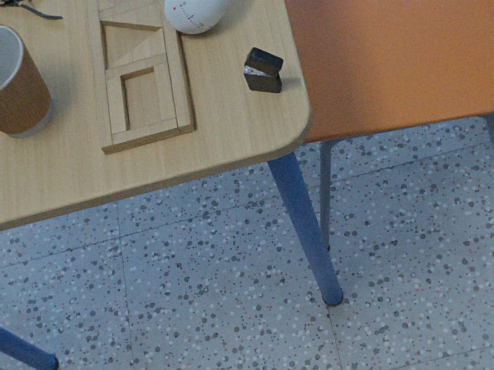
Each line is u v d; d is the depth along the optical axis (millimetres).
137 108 921
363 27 1262
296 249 1576
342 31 1265
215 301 1565
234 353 1511
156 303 1591
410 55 1224
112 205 1713
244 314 1541
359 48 1246
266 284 1558
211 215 1650
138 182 885
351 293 1512
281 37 928
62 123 943
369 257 1536
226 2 910
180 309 1574
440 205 1550
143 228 1672
